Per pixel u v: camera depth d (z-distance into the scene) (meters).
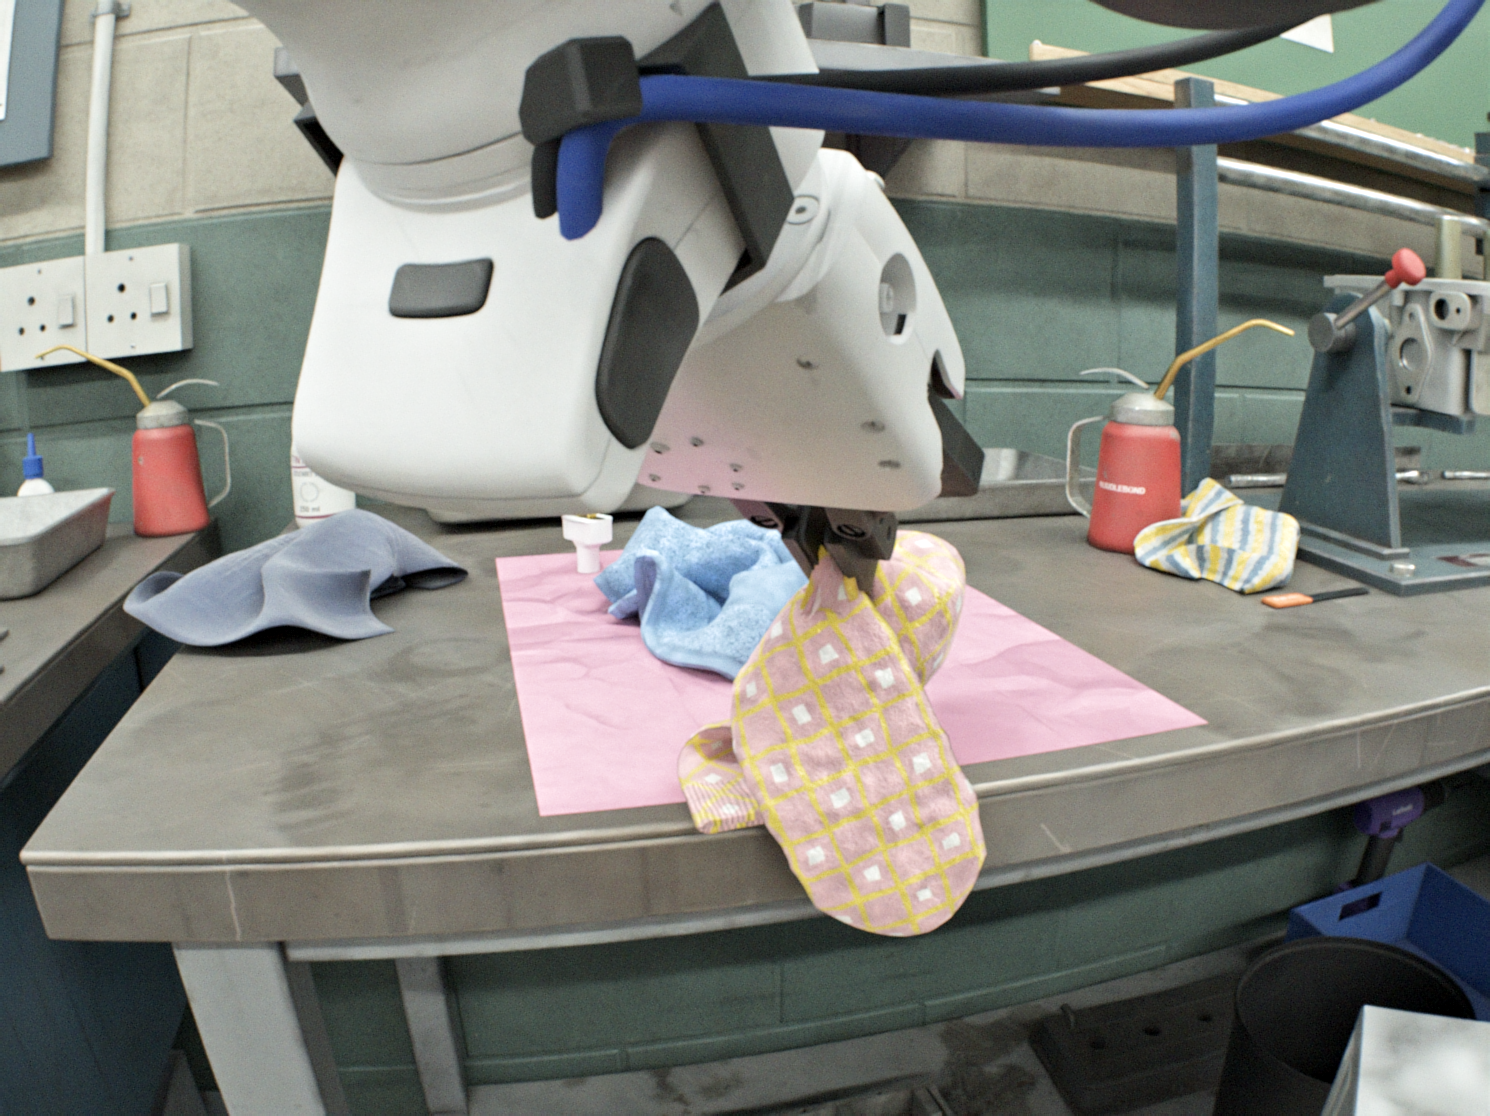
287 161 0.902
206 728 0.444
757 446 0.264
